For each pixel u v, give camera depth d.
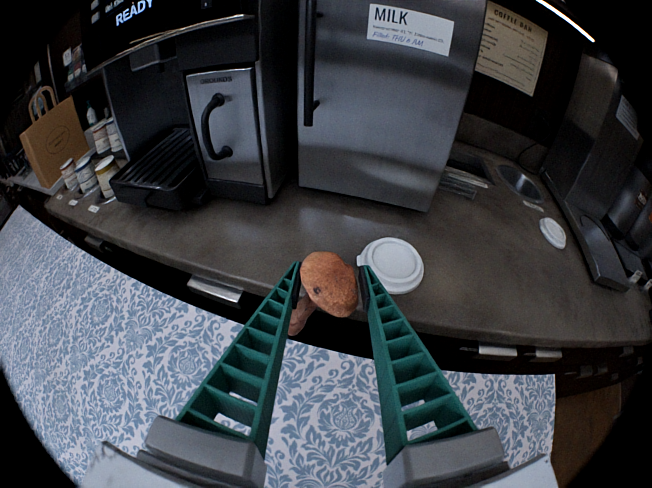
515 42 0.377
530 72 0.423
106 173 0.419
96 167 0.417
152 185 0.350
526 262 0.369
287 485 0.182
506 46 0.402
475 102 0.587
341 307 0.120
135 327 0.288
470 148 0.655
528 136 0.586
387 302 0.112
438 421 0.063
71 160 0.464
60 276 0.320
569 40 0.258
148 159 0.409
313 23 0.195
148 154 0.424
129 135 0.387
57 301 0.283
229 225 0.396
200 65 0.242
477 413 0.231
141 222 0.396
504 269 0.358
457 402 0.056
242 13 0.168
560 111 0.461
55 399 0.168
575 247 0.406
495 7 0.321
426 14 0.180
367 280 0.125
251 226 0.396
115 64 0.266
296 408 0.247
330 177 0.402
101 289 0.319
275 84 0.297
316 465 0.202
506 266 0.362
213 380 0.065
